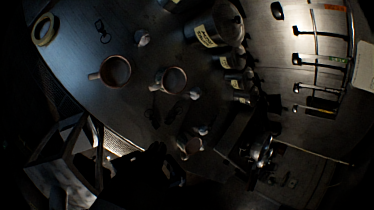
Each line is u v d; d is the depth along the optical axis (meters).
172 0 0.296
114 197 0.071
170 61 0.408
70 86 0.236
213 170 0.690
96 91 0.288
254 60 0.522
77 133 0.448
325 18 0.134
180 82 0.401
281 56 0.391
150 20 0.338
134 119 0.370
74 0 0.170
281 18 0.190
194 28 0.358
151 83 0.384
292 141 0.743
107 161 0.997
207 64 0.504
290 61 0.371
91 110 0.285
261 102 0.726
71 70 0.231
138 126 0.381
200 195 2.105
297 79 0.397
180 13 0.384
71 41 0.212
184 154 0.519
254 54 0.494
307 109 0.376
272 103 0.648
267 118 0.806
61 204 0.121
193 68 0.467
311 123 0.465
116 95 0.326
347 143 0.210
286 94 0.510
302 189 1.015
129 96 0.350
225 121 0.647
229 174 0.855
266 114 0.779
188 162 0.544
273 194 1.363
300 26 0.238
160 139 0.436
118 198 0.072
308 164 1.260
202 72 0.496
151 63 0.372
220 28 0.298
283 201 1.118
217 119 0.602
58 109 0.661
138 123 0.379
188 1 0.292
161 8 0.347
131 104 0.357
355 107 0.139
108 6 0.249
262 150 0.609
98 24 0.250
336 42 0.145
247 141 0.606
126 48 0.318
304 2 0.163
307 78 0.347
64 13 0.165
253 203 1.499
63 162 0.227
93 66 0.271
